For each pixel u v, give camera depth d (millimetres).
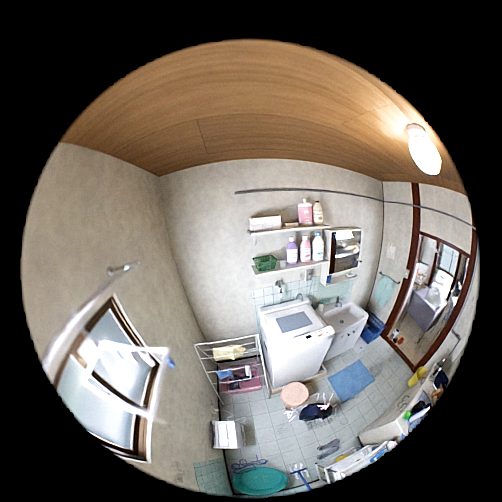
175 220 1046
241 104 283
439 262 2123
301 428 758
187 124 350
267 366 1463
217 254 1216
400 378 699
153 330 636
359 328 1336
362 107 144
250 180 1028
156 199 862
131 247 570
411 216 858
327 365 1478
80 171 140
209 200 1039
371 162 683
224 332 1558
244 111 334
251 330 1607
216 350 1166
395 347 1197
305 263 1186
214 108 286
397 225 1136
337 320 1526
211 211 1075
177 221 1053
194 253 1178
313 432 662
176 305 1038
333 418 746
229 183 1013
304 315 1253
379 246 1513
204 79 113
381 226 1398
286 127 472
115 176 371
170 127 327
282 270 1123
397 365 913
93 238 300
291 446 556
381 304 1524
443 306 601
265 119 404
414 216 805
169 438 247
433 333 783
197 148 615
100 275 336
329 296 1623
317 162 1011
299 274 1424
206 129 434
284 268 1145
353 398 879
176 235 1093
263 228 1038
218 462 321
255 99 255
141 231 673
